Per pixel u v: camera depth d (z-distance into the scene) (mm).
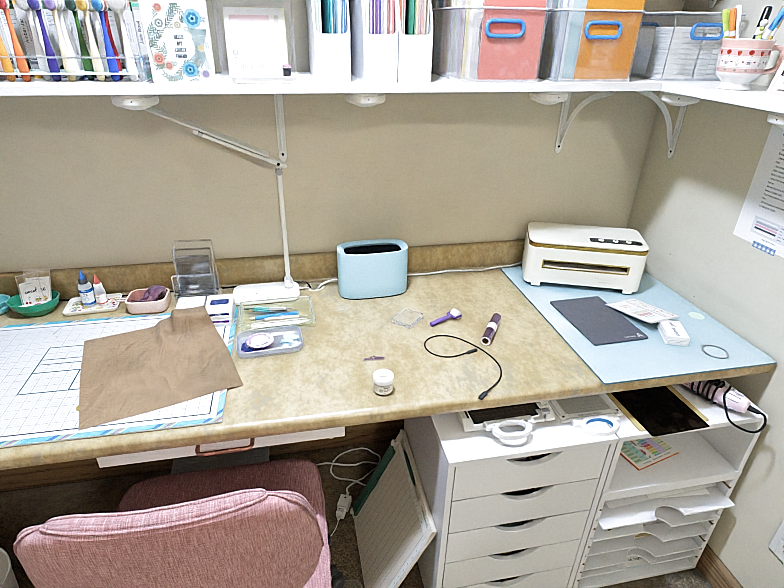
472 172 1526
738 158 1282
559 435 1158
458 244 1620
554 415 1217
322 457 1873
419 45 1082
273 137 1367
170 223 1420
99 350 1207
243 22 1120
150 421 1000
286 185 1434
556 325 1343
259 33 1132
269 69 1155
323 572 1063
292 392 1094
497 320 1330
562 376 1159
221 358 1187
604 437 1155
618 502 1321
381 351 1235
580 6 1120
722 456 1357
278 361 1192
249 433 1011
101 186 1340
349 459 1866
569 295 1493
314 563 908
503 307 1436
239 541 745
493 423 1139
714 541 1457
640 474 1298
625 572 1477
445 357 1216
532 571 1346
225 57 1256
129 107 1029
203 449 1058
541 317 1391
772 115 966
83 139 1280
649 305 1424
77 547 683
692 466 1325
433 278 1591
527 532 1259
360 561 1515
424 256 1604
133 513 703
